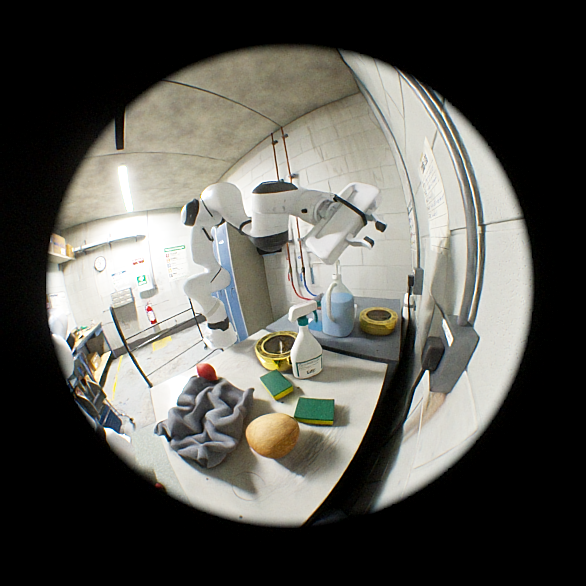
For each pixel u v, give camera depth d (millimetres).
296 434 203
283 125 1066
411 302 664
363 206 235
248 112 776
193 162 1353
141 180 1114
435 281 320
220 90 408
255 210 311
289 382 397
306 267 1492
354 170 913
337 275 640
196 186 2056
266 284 1910
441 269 265
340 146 886
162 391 339
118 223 1543
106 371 1032
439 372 124
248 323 1704
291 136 1100
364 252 1095
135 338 1969
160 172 1206
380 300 975
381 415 733
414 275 522
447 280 224
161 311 2538
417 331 509
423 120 93
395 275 976
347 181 987
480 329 82
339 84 430
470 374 75
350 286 1250
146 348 2046
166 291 2643
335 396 348
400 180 725
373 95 272
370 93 290
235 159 1625
